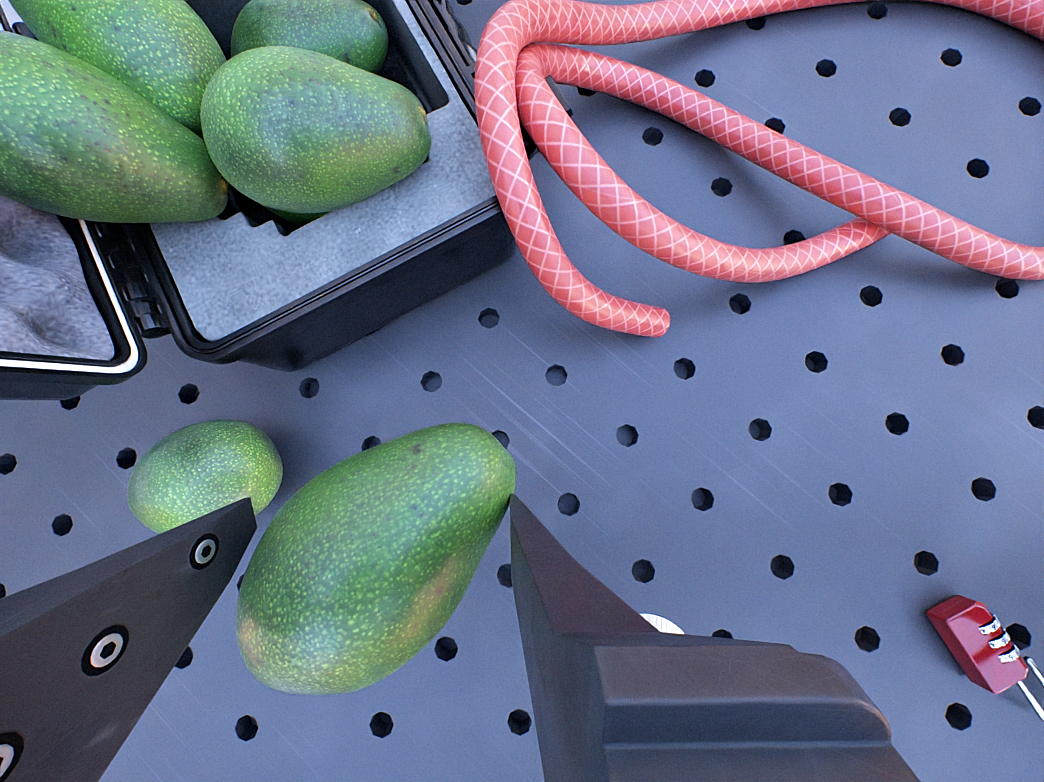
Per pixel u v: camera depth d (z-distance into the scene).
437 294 0.248
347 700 0.230
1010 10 0.253
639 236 0.184
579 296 0.199
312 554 0.100
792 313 0.246
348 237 0.193
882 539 0.228
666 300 0.251
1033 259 0.223
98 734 0.081
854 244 0.232
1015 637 0.225
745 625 0.226
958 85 0.260
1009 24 0.260
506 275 0.257
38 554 0.248
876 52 0.265
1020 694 0.216
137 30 0.163
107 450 0.254
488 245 0.222
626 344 0.248
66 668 0.076
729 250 0.203
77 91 0.144
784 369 0.242
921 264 0.246
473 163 0.196
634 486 0.237
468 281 0.258
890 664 0.220
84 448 0.255
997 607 0.221
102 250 0.187
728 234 0.254
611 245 0.257
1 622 0.070
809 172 0.229
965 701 0.216
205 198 0.180
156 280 0.191
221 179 0.185
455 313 0.255
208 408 0.255
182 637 0.098
